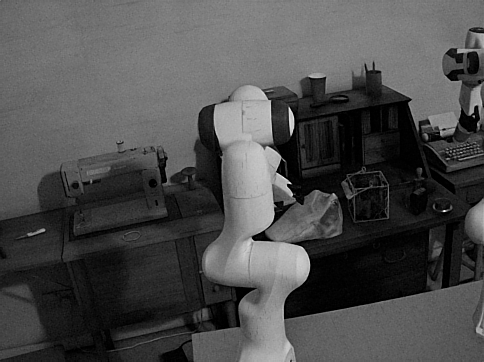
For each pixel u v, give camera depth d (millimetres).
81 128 2307
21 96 2191
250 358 1382
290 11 2350
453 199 2101
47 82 2200
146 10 2198
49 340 2634
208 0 2246
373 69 2418
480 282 1708
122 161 2121
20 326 2572
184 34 2274
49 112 2247
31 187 2342
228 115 1254
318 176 2419
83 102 2270
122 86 2288
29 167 2308
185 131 2431
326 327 1612
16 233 2208
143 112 2352
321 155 2382
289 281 1282
